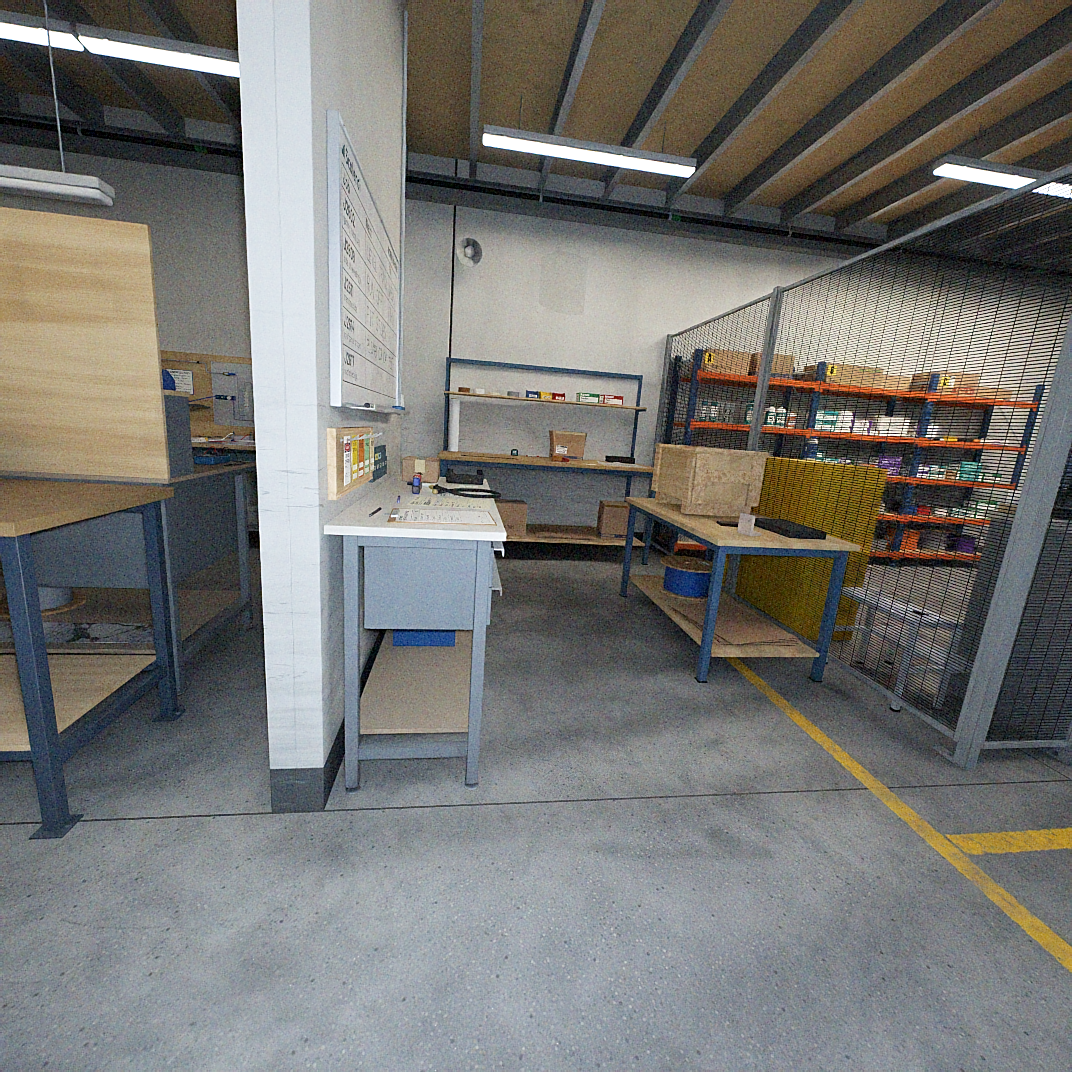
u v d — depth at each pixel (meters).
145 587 1.970
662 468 3.339
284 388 1.232
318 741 1.444
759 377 3.365
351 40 1.436
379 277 1.900
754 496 2.942
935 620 2.262
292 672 1.389
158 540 1.740
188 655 2.079
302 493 1.290
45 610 2.234
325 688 1.451
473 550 1.501
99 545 1.913
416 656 2.084
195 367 4.441
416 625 1.527
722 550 2.317
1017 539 1.765
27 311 1.646
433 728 1.607
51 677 1.627
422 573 1.494
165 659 1.824
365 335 1.688
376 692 1.790
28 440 1.726
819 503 2.912
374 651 2.298
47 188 1.931
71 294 1.652
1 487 1.534
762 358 3.340
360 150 1.605
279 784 1.456
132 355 1.714
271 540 1.305
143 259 1.659
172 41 2.655
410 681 1.882
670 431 4.834
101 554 1.921
